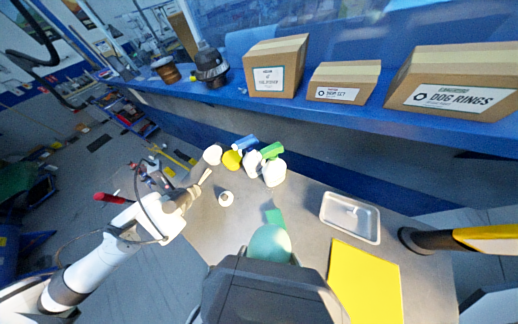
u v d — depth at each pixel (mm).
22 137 3093
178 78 750
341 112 301
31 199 2155
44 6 1250
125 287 1202
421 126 237
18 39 2685
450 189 403
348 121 303
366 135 416
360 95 284
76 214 1903
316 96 336
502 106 192
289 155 783
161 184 366
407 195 533
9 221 1983
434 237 288
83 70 3468
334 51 404
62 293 218
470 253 861
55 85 3209
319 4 4097
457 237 250
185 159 2001
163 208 275
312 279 101
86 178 2392
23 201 2396
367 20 319
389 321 286
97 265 240
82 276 233
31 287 225
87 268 237
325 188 486
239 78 564
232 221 492
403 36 313
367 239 365
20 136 3068
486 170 321
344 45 380
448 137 229
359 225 391
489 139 204
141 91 1259
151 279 1192
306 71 461
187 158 2012
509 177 308
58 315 226
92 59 1585
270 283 97
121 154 2611
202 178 637
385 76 343
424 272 316
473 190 370
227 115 783
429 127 232
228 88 527
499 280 776
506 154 206
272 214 453
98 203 1934
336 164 595
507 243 199
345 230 372
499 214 936
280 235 164
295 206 473
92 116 3613
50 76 3103
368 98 308
